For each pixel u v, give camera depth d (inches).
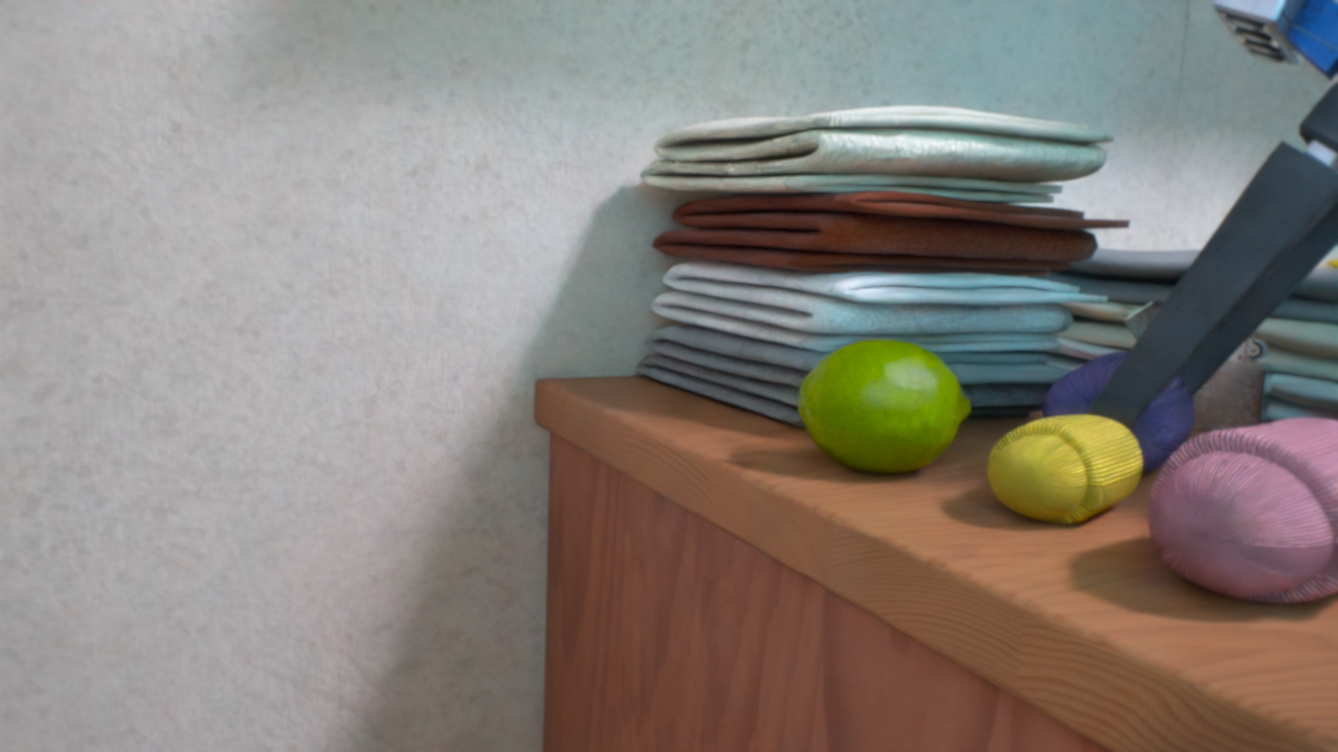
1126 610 11.90
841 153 19.73
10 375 22.19
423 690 27.12
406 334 25.58
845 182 20.79
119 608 23.76
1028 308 22.45
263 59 23.34
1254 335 22.61
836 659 15.94
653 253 28.03
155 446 23.58
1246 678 10.18
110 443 23.18
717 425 21.72
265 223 23.86
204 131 23.06
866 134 19.83
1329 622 11.76
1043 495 14.68
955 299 20.61
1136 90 34.48
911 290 20.59
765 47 28.53
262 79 23.39
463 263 25.91
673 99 27.62
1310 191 15.31
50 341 22.40
